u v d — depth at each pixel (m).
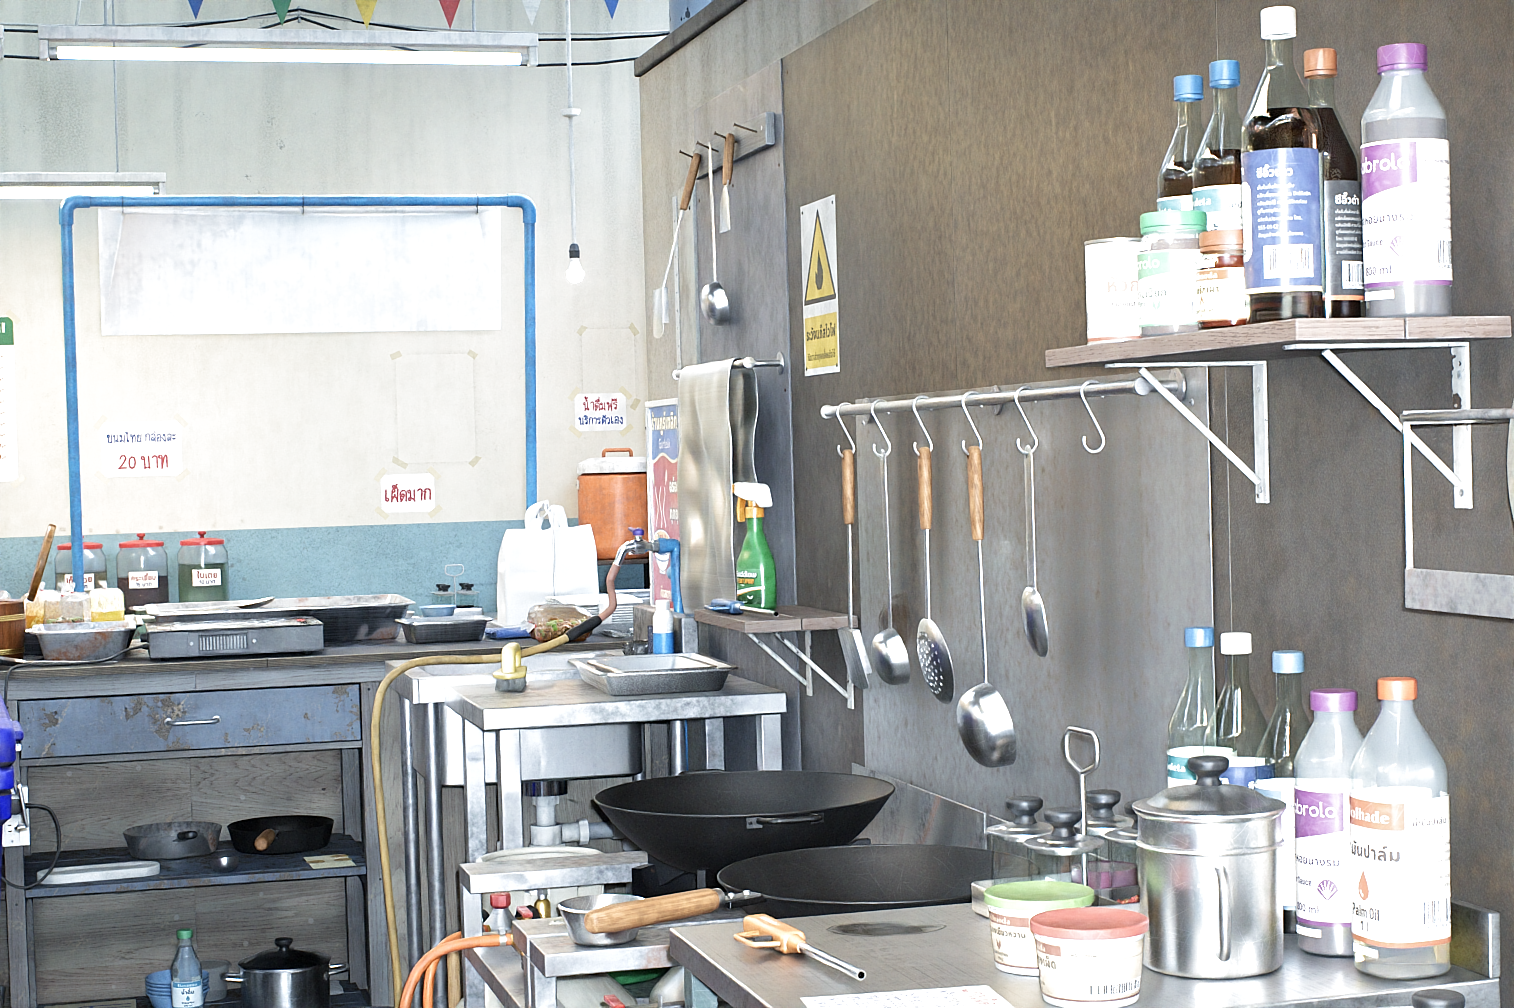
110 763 5.398
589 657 4.614
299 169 9.093
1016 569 3.243
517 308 9.330
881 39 3.726
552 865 3.678
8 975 5.343
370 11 7.520
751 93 4.447
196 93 8.983
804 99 4.133
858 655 3.723
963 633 3.450
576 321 9.394
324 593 9.144
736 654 4.686
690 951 2.379
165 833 5.384
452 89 9.247
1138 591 2.864
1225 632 2.655
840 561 4.022
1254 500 2.578
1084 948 2.046
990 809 3.367
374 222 5.696
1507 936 2.132
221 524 9.034
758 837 3.333
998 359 3.293
